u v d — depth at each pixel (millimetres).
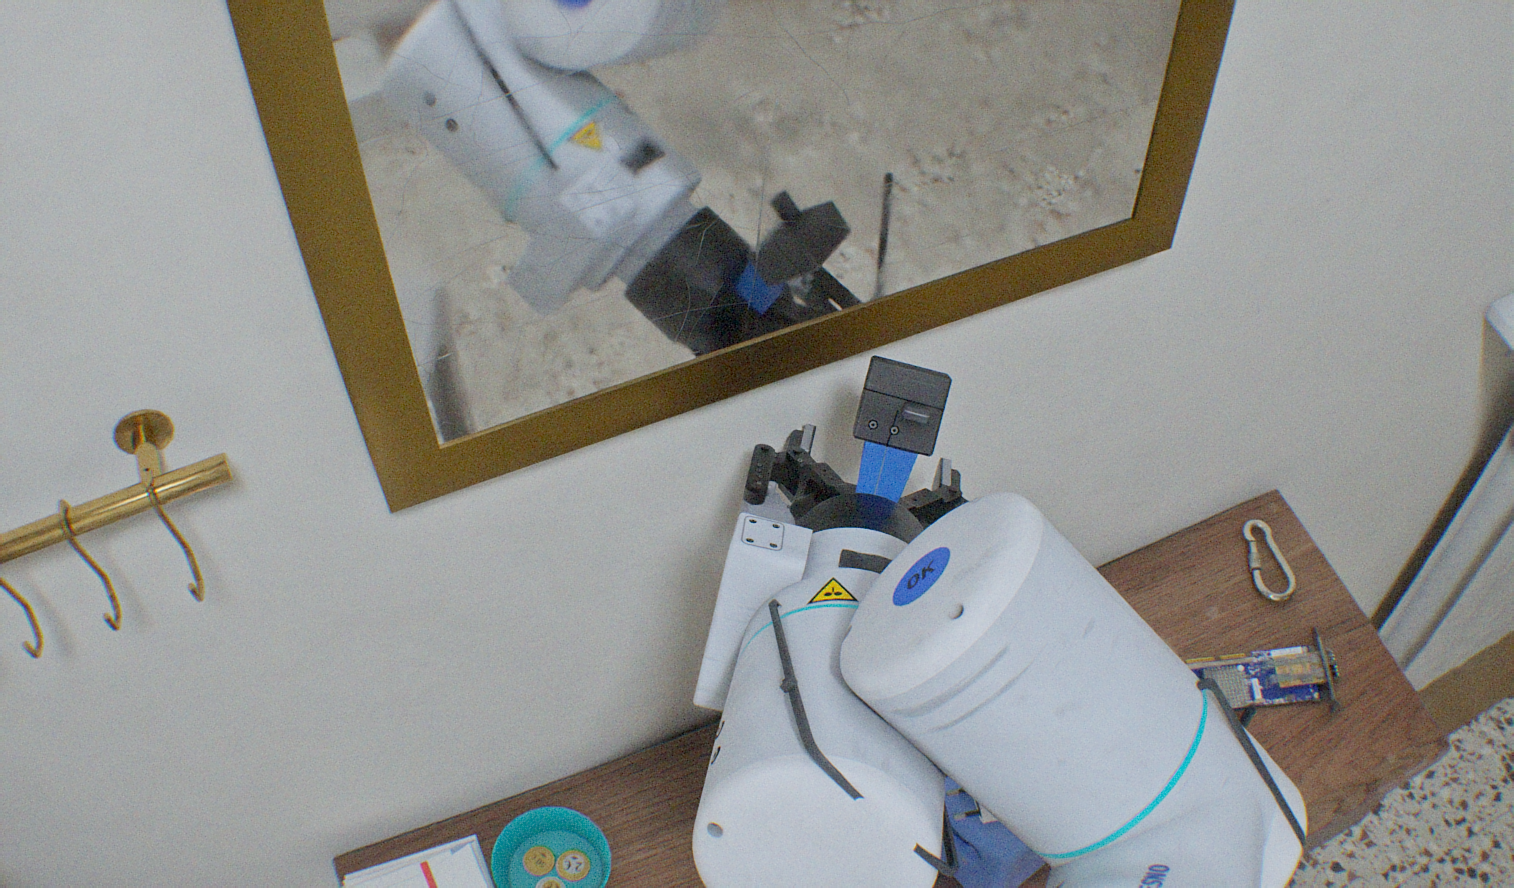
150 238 560
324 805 984
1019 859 934
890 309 771
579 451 797
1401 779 1066
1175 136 756
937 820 540
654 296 691
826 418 874
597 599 921
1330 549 1481
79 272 554
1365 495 1405
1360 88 845
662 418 757
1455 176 986
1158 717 527
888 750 539
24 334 563
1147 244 824
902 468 734
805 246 709
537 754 1053
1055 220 778
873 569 654
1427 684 1813
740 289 713
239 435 672
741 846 534
